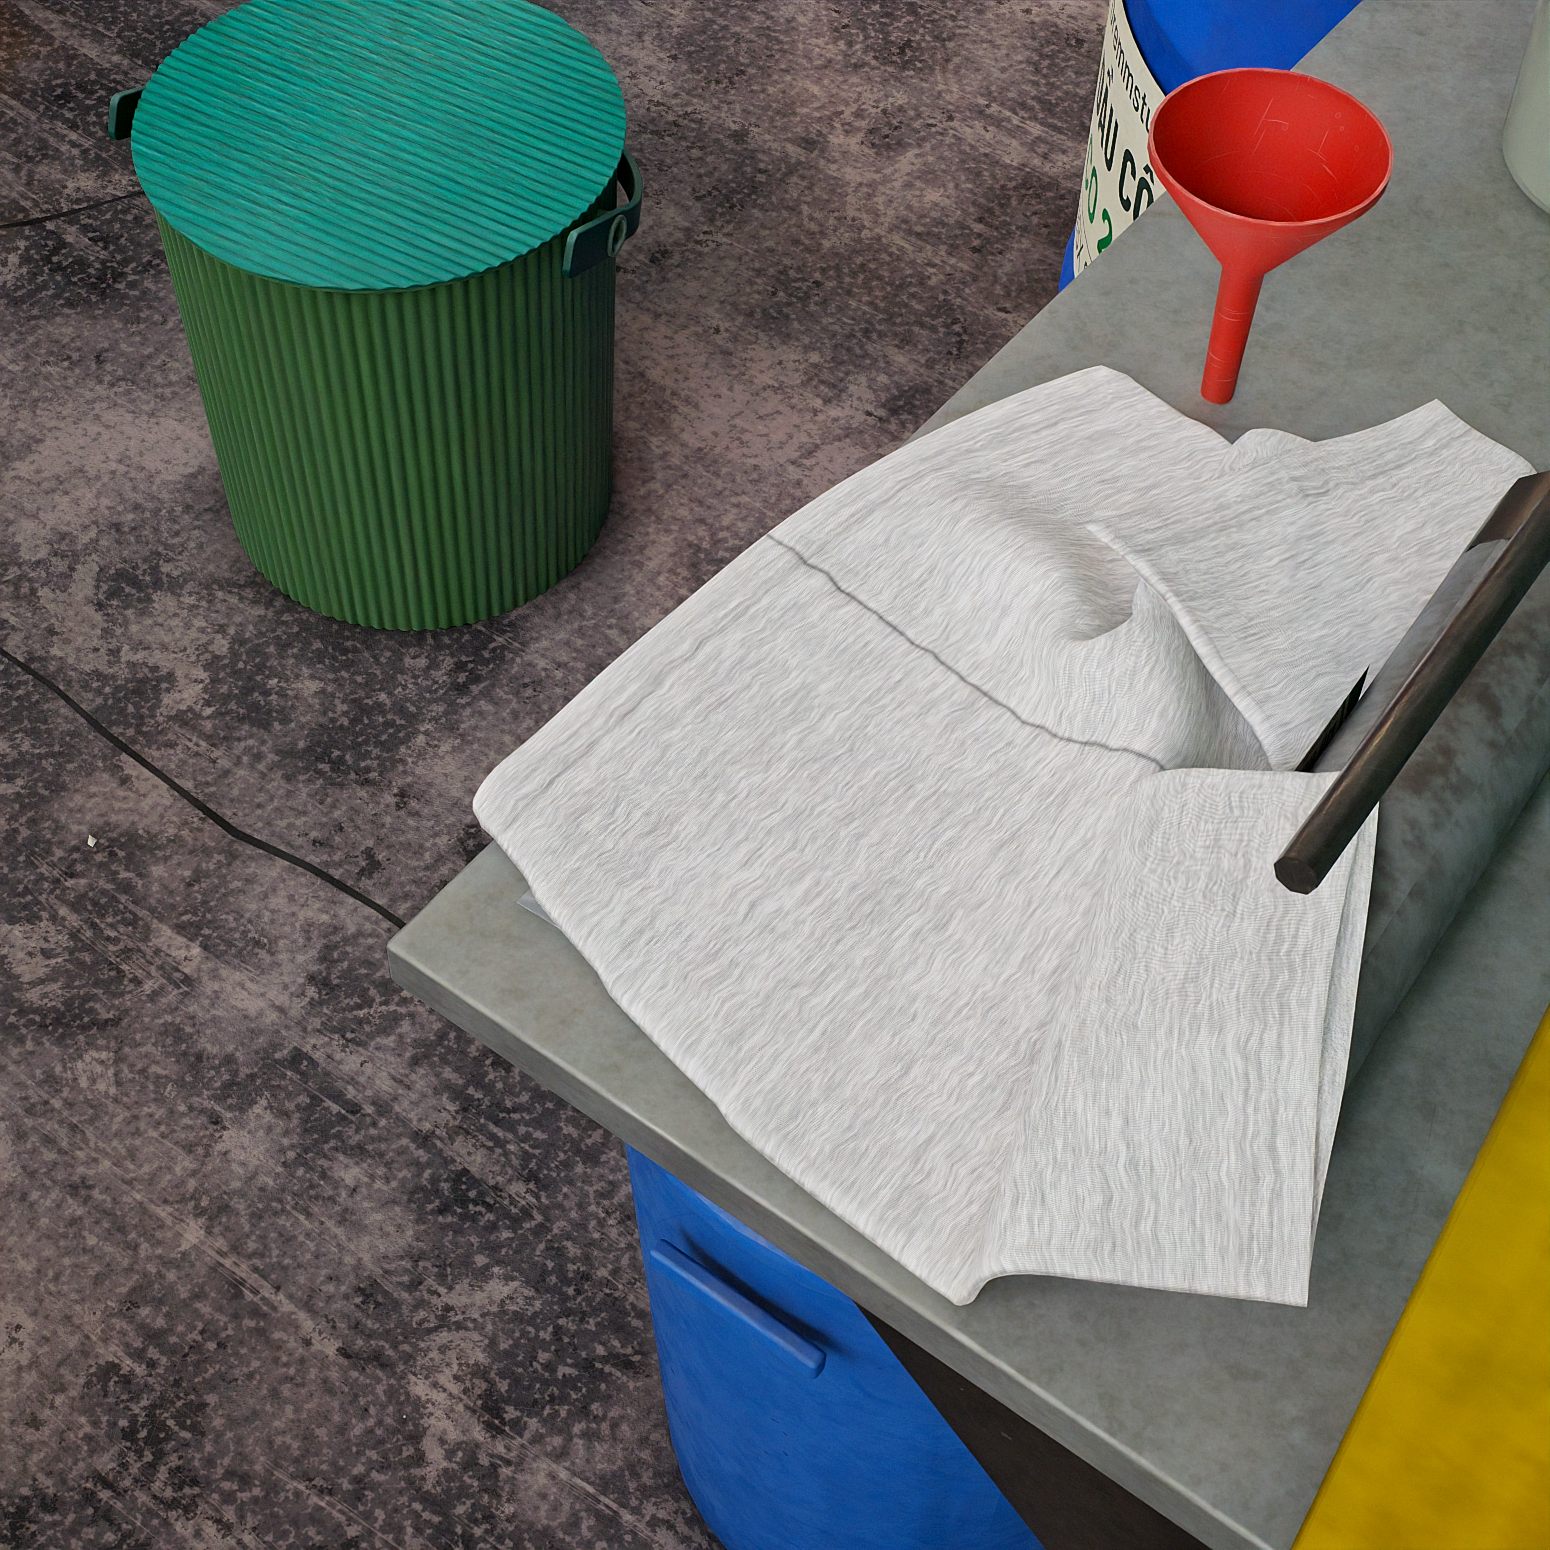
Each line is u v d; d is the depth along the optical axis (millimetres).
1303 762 743
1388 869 703
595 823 767
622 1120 720
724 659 807
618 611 1885
